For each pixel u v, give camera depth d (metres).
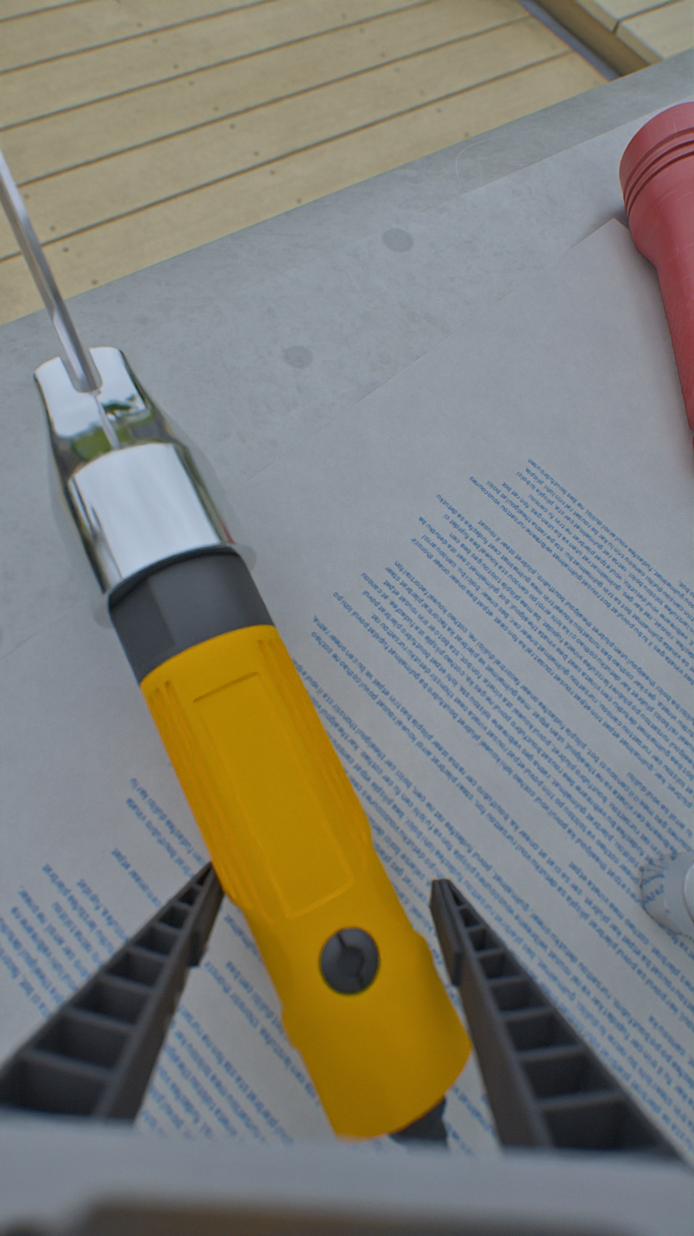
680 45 1.292
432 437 0.240
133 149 1.093
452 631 0.213
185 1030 0.164
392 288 0.265
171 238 1.026
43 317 0.245
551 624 0.219
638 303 0.281
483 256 0.279
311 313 0.255
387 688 0.203
